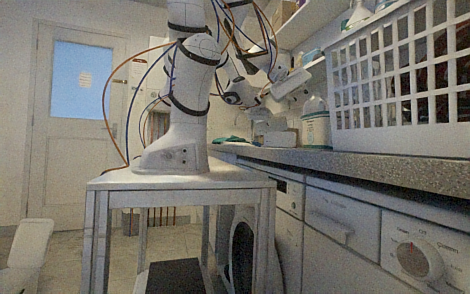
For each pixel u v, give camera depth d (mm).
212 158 1265
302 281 575
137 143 2350
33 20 2084
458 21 301
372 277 385
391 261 350
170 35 666
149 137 2387
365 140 443
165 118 2376
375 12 848
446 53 325
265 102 2255
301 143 1604
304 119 762
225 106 2647
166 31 2446
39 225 1291
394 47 382
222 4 833
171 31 659
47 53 2114
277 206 731
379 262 376
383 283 365
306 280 559
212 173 641
